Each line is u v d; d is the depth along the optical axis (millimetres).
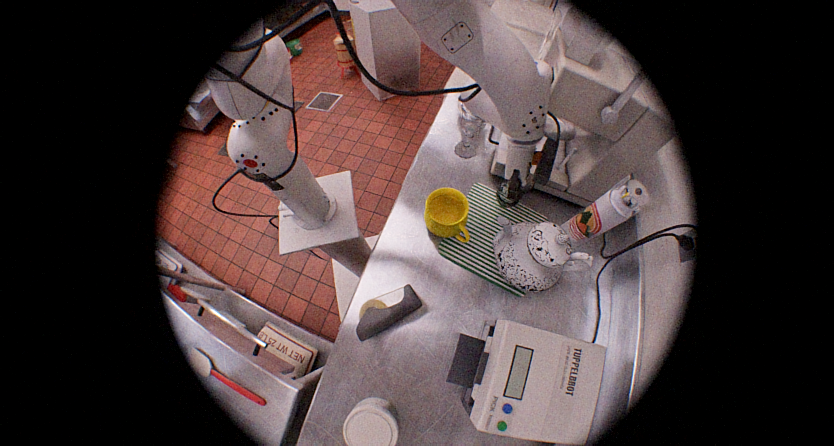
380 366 443
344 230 548
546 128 366
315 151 1784
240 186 1622
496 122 293
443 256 543
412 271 528
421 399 420
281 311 1278
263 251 1422
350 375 431
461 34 190
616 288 513
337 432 380
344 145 1818
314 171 1701
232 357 417
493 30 187
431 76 2287
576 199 595
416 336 472
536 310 504
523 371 320
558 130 368
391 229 568
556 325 490
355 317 480
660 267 407
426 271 530
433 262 539
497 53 196
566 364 324
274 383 407
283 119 328
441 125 725
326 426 383
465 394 400
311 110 1996
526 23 1337
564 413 291
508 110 245
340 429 383
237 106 221
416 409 411
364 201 1612
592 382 311
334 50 2518
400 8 176
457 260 541
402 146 1837
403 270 528
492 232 575
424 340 469
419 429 394
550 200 629
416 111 2025
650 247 455
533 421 288
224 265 1359
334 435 376
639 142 362
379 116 1977
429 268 533
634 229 505
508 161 436
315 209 500
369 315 430
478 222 584
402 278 521
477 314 496
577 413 290
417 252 547
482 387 338
